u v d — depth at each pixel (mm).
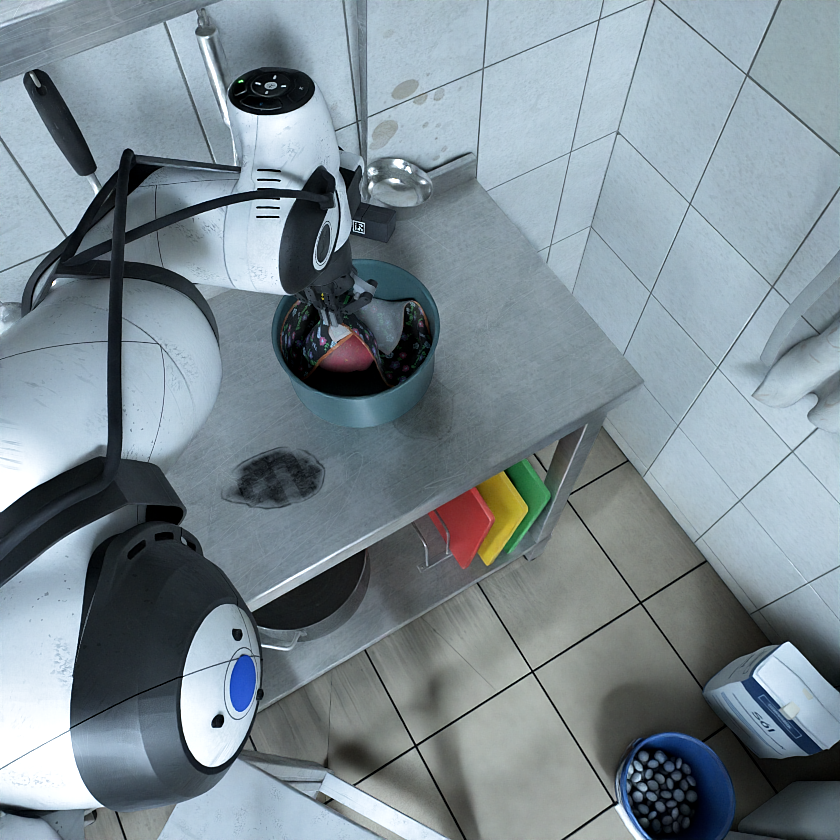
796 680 1370
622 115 1280
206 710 298
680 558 1773
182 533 352
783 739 1403
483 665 1671
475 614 1723
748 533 1549
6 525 310
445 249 1098
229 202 479
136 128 823
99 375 345
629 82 1218
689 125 1147
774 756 1496
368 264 975
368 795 1435
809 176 994
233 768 800
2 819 302
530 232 1431
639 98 1219
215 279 607
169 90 807
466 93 1045
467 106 1066
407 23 899
